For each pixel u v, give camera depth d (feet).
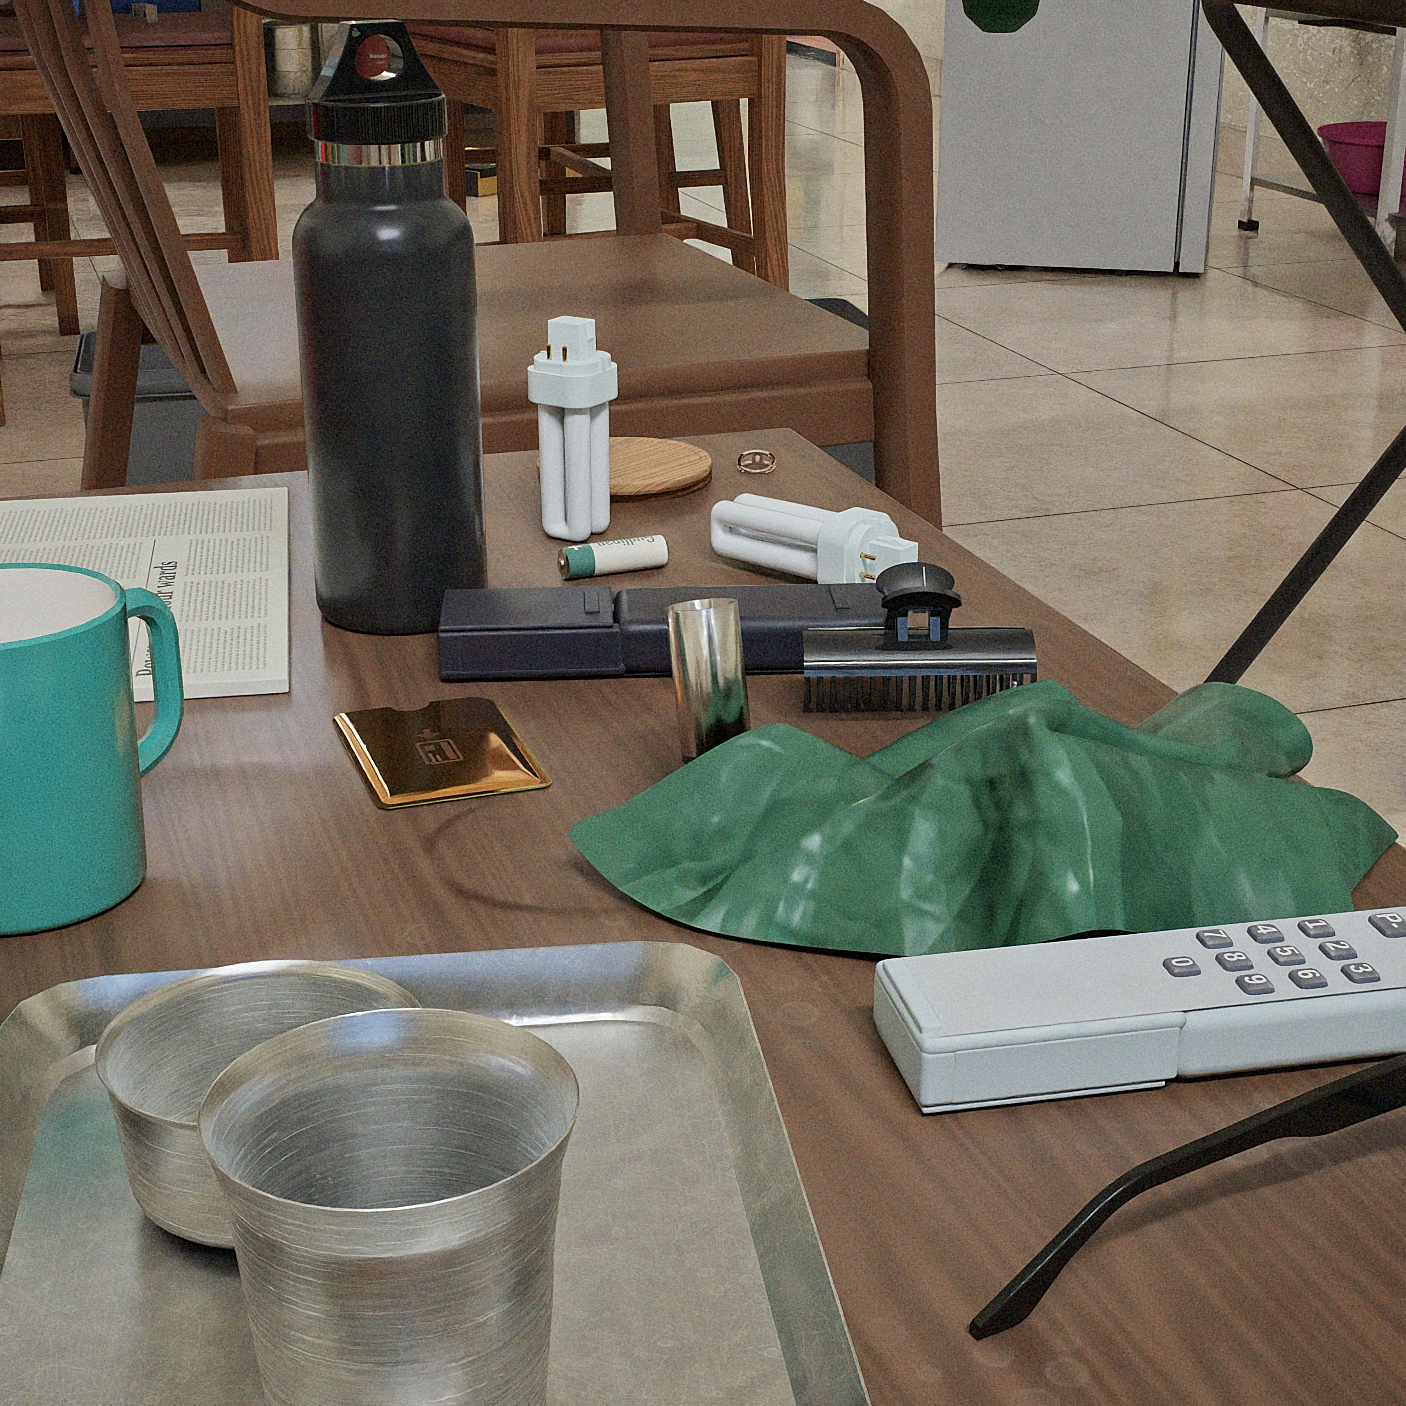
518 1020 2.106
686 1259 1.765
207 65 9.443
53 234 11.034
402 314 2.932
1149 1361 1.654
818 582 3.240
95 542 3.427
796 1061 2.050
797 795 2.450
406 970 2.099
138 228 4.298
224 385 4.272
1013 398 9.992
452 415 3.018
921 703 2.867
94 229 14.046
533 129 9.269
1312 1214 1.826
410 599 3.074
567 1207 1.831
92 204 14.931
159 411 6.652
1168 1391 1.623
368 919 2.314
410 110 2.879
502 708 2.854
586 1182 1.864
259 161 9.594
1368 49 14.359
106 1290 1.730
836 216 14.429
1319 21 4.802
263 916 2.321
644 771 2.667
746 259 12.206
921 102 4.275
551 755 2.713
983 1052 1.942
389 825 2.527
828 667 2.761
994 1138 1.931
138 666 2.932
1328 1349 1.666
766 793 2.454
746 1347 1.664
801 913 2.245
